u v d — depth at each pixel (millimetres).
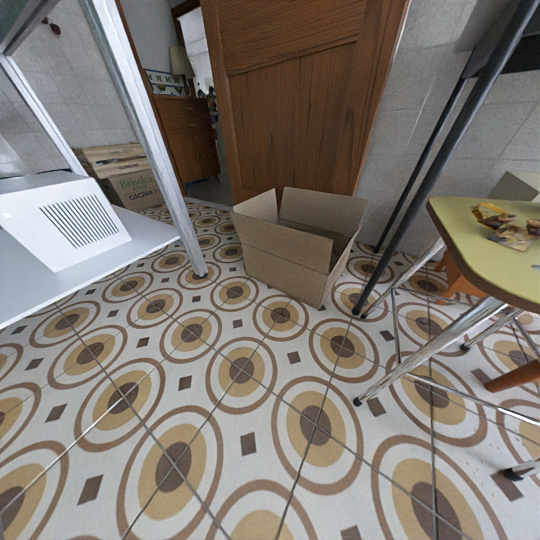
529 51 461
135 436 442
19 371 576
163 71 1699
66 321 723
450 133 326
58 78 1240
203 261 846
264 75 786
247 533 331
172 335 653
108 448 427
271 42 700
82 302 799
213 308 743
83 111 1380
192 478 385
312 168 859
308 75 685
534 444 404
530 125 568
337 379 521
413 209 412
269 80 783
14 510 362
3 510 364
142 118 482
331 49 607
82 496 372
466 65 521
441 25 554
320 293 653
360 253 1004
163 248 1132
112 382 541
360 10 520
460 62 572
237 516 345
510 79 543
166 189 599
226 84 918
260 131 937
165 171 584
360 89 605
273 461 400
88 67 1330
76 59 1274
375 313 692
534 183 577
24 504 367
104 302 794
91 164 1310
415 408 462
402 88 665
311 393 497
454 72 588
